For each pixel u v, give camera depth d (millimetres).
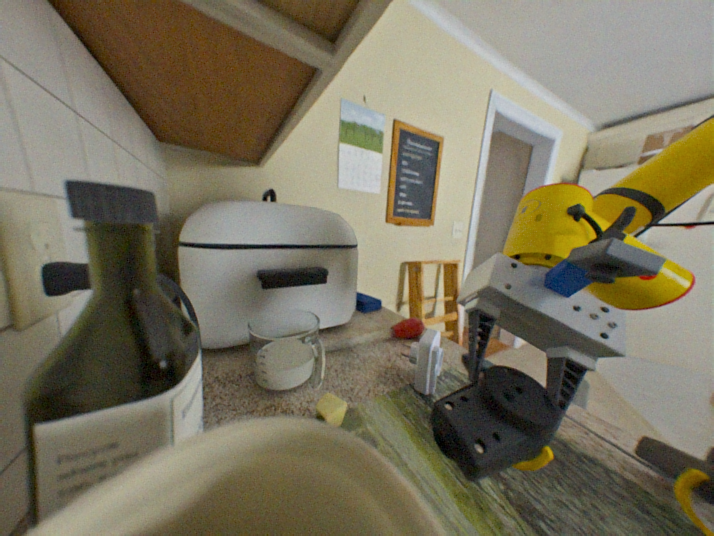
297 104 448
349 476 101
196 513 101
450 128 1429
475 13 1233
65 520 77
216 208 418
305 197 1034
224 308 412
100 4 292
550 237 269
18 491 211
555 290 238
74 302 269
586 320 227
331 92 1020
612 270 197
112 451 130
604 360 618
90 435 125
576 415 348
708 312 1682
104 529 85
